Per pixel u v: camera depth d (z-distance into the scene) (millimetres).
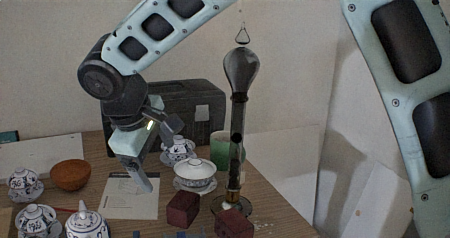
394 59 200
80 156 917
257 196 804
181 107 974
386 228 1146
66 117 1106
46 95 1045
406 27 186
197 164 790
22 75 981
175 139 913
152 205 748
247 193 816
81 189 788
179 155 900
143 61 367
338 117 1498
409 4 184
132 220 692
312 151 1586
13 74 964
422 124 194
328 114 1569
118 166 913
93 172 872
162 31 343
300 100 1472
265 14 1242
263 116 1427
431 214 184
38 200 719
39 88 1025
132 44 361
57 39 988
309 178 1614
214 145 889
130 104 433
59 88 1056
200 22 317
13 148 931
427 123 190
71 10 968
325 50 1419
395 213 1117
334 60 1461
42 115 1065
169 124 435
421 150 186
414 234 1056
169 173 894
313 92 1483
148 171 898
